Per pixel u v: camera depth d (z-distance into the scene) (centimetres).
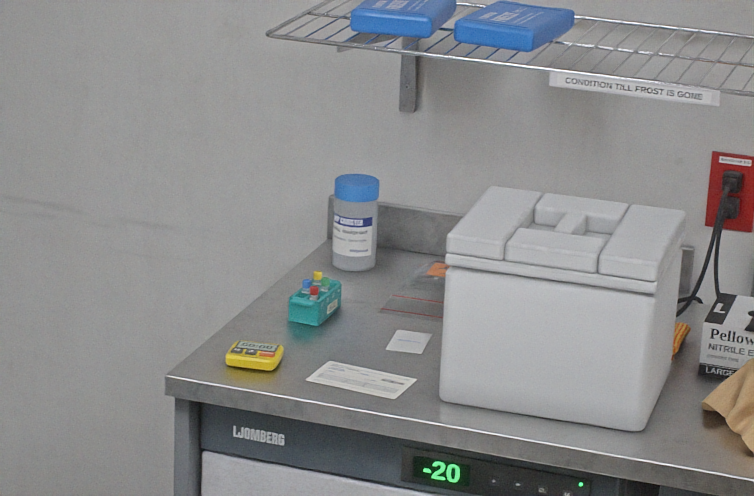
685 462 241.0
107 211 327.7
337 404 252.9
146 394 336.1
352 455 261.1
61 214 330.7
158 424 337.1
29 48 323.2
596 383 247.7
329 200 311.7
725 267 296.5
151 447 339.0
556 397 249.9
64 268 333.7
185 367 262.1
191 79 315.5
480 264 247.3
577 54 293.9
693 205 295.2
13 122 328.4
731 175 288.9
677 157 293.7
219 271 324.4
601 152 297.3
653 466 241.0
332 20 304.7
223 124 316.1
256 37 309.7
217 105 315.4
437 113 303.8
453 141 304.4
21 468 349.0
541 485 253.1
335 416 253.1
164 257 326.9
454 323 250.8
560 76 257.6
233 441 266.3
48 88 324.3
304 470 264.7
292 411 254.9
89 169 326.4
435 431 249.1
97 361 337.2
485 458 254.9
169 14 313.3
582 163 298.7
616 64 292.4
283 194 316.4
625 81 255.1
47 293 336.3
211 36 312.1
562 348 247.6
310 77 308.8
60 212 330.7
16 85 326.1
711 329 265.1
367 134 308.6
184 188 321.8
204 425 267.0
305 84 309.4
